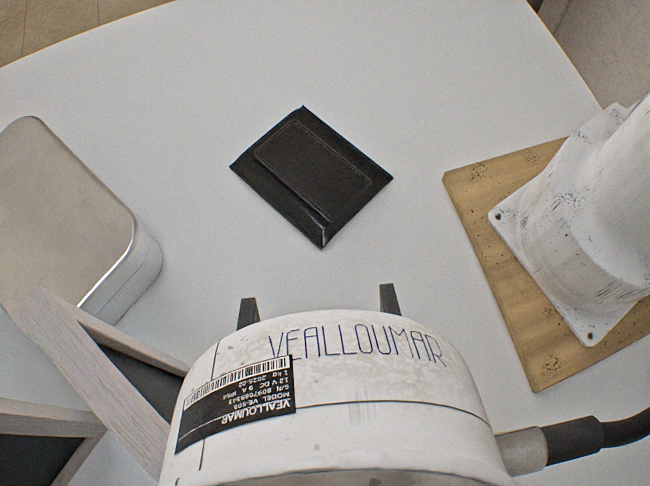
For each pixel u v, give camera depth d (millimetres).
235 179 394
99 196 323
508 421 325
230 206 386
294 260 370
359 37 450
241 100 423
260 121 415
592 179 283
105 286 305
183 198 389
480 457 82
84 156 405
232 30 455
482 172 382
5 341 344
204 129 412
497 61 441
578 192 291
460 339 347
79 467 310
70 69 443
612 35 905
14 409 210
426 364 101
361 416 85
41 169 332
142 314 354
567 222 285
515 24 461
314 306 357
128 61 443
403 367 98
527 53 446
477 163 385
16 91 436
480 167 384
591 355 328
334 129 411
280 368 98
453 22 459
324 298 359
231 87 428
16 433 214
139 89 430
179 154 404
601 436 96
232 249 373
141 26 461
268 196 383
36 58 452
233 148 405
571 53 1069
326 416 86
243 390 95
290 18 460
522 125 414
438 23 458
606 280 279
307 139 391
